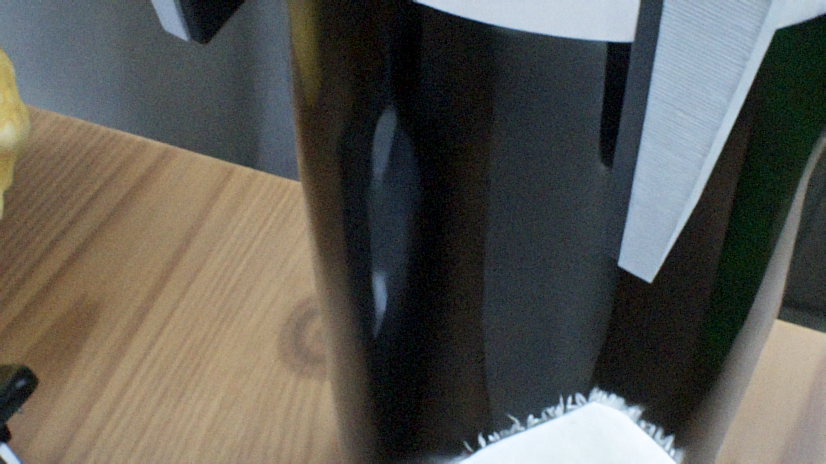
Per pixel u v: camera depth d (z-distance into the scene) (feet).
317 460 0.659
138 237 0.773
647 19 0.219
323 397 0.688
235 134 2.982
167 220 0.784
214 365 0.703
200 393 0.689
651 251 0.284
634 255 0.291
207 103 2.778
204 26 0.335
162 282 0.747
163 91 2.550
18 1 1.935
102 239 0.772
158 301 0.737
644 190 0.263
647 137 0.245
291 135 3.351
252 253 0.764
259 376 0.698
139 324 0.724
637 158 0.258
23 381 0.470
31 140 0.839
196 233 0.776
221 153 2.932
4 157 0.673
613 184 0.273
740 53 0.205
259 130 3.122
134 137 0.841
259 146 3.152
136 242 0.770
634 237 0.283
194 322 0.725
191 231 0.777
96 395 0.687
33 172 0.816
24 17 1.967
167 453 0.660
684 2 0.203
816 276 3.431
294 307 0.734
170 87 2.576
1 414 0.458
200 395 0.688
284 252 0.764
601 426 0.266
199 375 0.698
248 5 2.840
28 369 0.479
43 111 0.862
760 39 0.209
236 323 0.725
